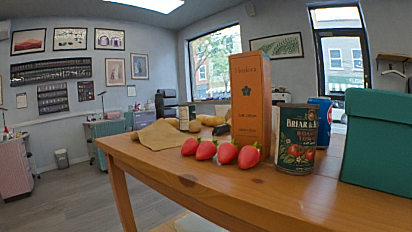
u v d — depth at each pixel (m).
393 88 1.164
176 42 4.096
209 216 0.293
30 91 2.132
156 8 2.740
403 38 0.754
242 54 0.258
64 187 1.910
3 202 1.367
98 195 1.731
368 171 0.141
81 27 2.457
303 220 0.128
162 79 4.031
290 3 1.932
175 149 0.404
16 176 1.457
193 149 0.339
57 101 2.525
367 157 0.141
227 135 0.537
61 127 2.667
